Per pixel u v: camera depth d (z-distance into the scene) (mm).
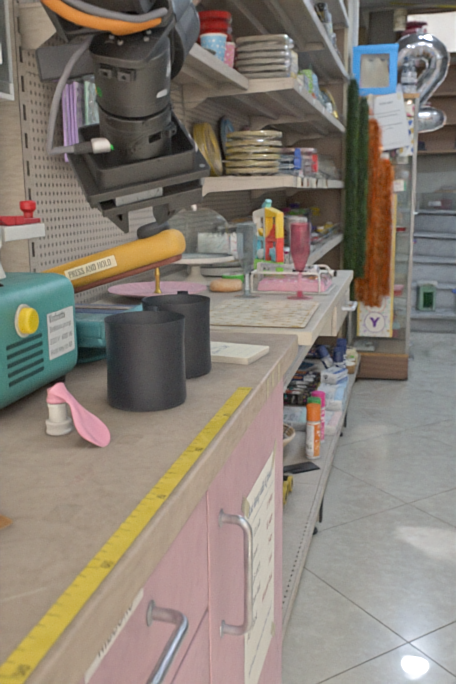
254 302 1576
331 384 3306
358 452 3139
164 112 543
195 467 581
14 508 510
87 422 648
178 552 610
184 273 2188
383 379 4339
